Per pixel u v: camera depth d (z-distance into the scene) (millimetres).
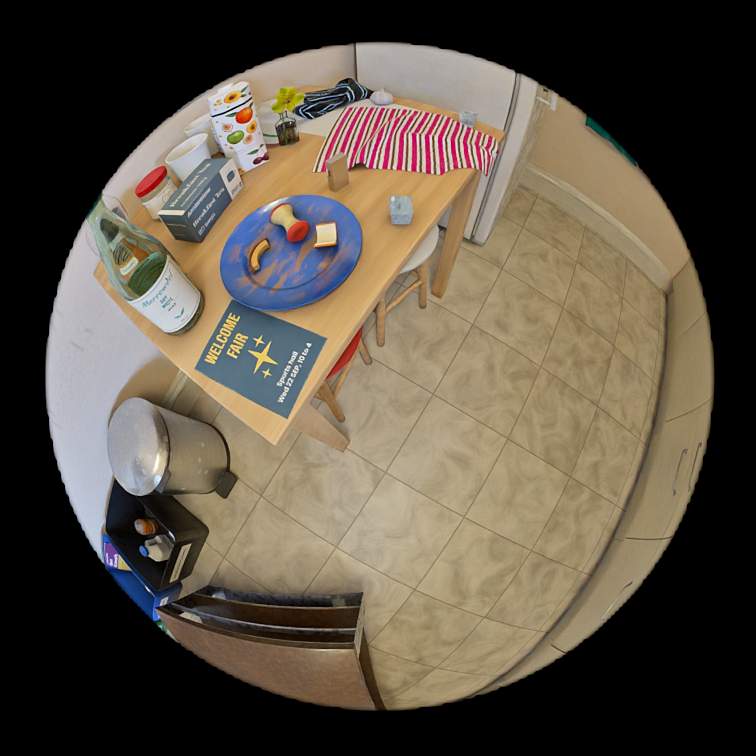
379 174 477
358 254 409
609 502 1014
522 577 955
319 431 635
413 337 1201
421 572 978
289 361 389
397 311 1230
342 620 790
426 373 1165
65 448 515
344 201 459
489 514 1029
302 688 475
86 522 618
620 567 723
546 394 1140
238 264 417
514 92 537
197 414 1128
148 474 656
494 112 660
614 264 1318
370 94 557
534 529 1006
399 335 1204
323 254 425
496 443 1096
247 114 364
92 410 643
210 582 947
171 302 336
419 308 1233
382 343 1167
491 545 998
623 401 1126
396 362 1177
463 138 512
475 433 1107
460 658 855
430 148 497
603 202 1188
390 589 961
